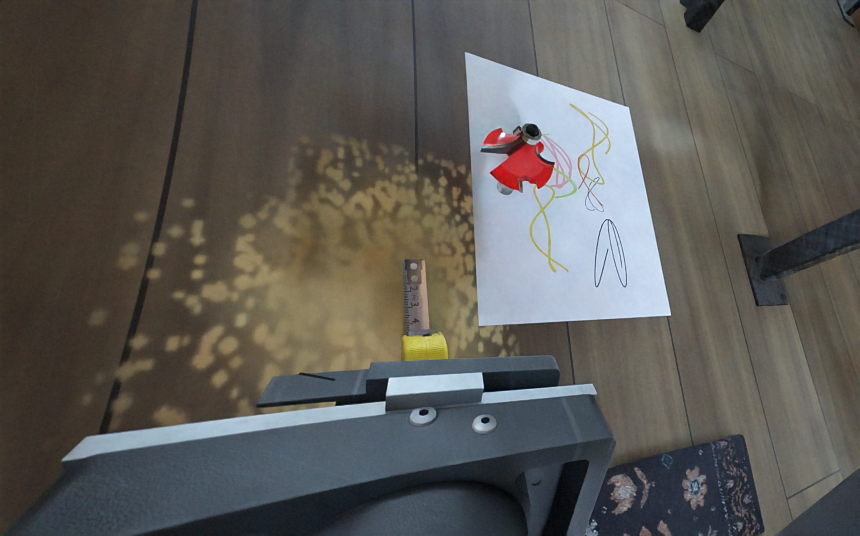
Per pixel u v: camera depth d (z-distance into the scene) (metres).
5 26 0.180
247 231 0.195
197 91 0.205
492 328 0.243
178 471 0.069
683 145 0.432
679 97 0.462
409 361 0.100
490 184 0.277
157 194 0.184
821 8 0.968
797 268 0.389
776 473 0.339
